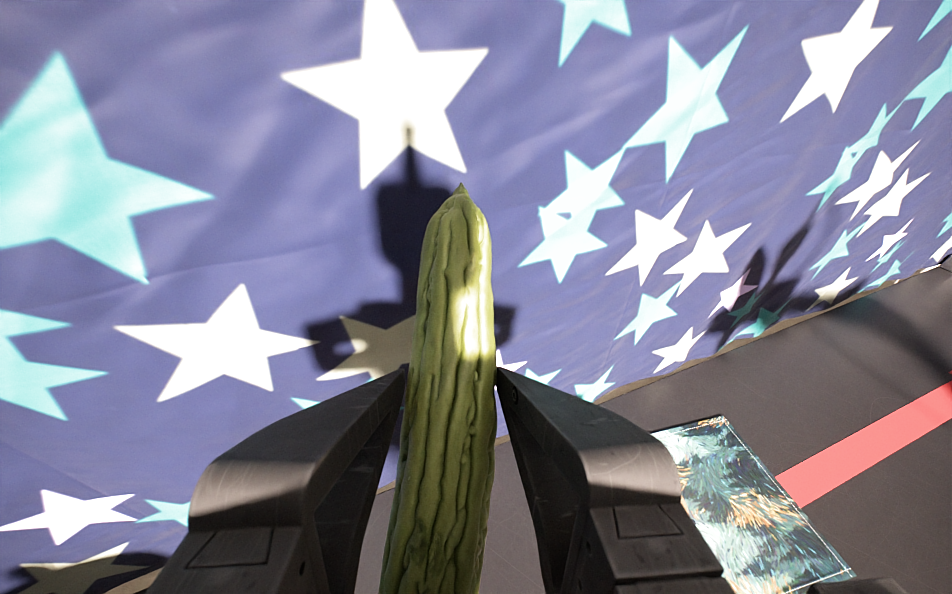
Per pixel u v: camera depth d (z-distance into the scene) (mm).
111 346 174
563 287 286
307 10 132
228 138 144
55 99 122
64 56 117
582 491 69
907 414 439
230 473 63
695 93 214
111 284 159
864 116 300
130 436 213
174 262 168
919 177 425
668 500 69
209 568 55
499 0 150
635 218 264
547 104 189
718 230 329
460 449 117
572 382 389
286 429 79
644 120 214
